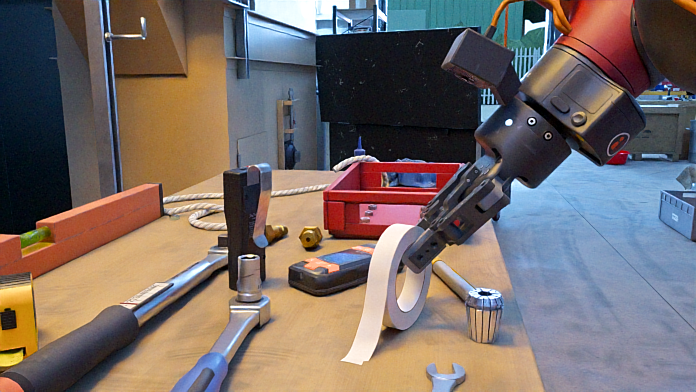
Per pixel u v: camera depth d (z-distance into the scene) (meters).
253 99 2.746
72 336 0.435
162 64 2.378
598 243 3.750
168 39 2.280
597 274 3.162
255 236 0.628
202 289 0.639
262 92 2.878
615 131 0.480
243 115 2.616
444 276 0.644
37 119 2.854
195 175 2.497
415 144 3.997
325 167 4.806
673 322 2.547
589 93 0.487
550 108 0.496
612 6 0.494
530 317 2.597
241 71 2.515
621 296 2.846
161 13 2.194
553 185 5.764
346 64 4.070
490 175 0.503
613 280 3.069
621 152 7.323
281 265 0.719
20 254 0.652
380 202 0.813
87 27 1.462
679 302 2.772
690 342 2.357
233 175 0.608
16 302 0.477
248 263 0.537
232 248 0.624
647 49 0.390
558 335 2.416
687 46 0.354
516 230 4.072
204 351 0.494
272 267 0.712
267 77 2.952
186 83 2.427
